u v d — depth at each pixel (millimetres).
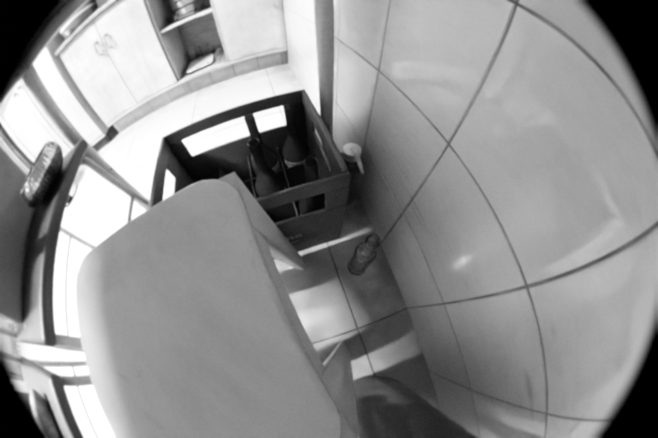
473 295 253
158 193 345
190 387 97
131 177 734
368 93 373
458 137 208
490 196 189
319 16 238
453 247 282
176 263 132
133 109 809
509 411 153
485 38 104
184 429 81
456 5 103
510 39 80
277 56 988
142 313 115
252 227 156
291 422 92
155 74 714
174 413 86
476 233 227
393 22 203
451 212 268
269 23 739
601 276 60
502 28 79
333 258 585
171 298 121
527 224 146
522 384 143
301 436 87
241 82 986
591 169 62
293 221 414
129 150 820
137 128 901
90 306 111
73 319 443
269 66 1035
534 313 144
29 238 117
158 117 917
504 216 176
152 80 734
